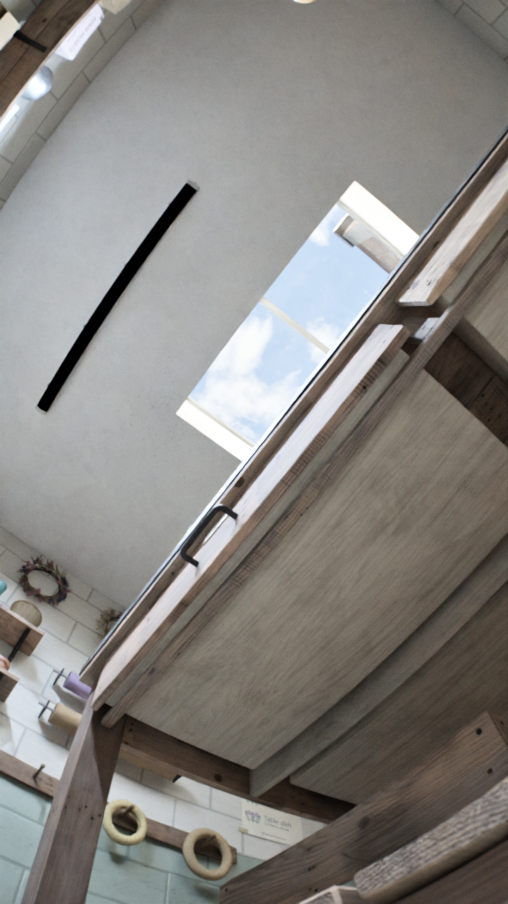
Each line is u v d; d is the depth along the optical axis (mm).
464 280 580
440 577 708
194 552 796
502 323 599
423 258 693
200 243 2223
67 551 2658
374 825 397
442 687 784
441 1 1835
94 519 2607
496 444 649
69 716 1711
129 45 1889
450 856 136
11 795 1318
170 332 2340
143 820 1505
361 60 1975
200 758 851
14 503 2555
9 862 1078
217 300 2308
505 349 609
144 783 1765
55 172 2064
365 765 841
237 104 2026
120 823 1484
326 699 771
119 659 774
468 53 1962
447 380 750
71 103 1938
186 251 2230
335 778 849
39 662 1983
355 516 667
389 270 7538
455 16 1884
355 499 660
